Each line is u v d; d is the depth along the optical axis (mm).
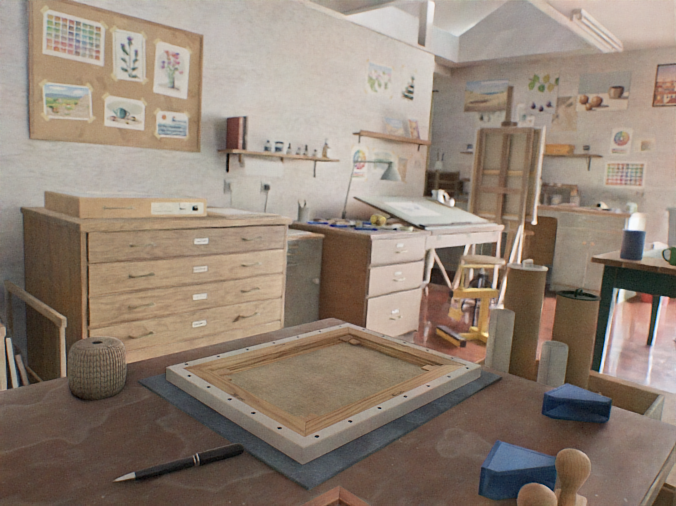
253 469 554
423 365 877
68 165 2481
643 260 2631
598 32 4697
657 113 5349
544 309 4661
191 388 716
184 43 2815
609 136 5689
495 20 6203
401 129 4296
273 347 881
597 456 622
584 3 4224
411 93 4372
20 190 2344
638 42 5190
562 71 5991
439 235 3509
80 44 2429
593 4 4230
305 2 3383
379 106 4097
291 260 3006
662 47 5273
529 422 705
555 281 5497
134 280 2028
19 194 2343
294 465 560
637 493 547
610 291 2666
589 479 570
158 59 2720
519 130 4405
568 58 5933
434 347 3403
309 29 3461
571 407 749
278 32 3278
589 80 5773
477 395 787
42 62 2323
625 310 4808
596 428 696
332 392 744
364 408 668
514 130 4436
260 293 2508
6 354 1701
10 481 501
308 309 3163
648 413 889
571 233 5351
